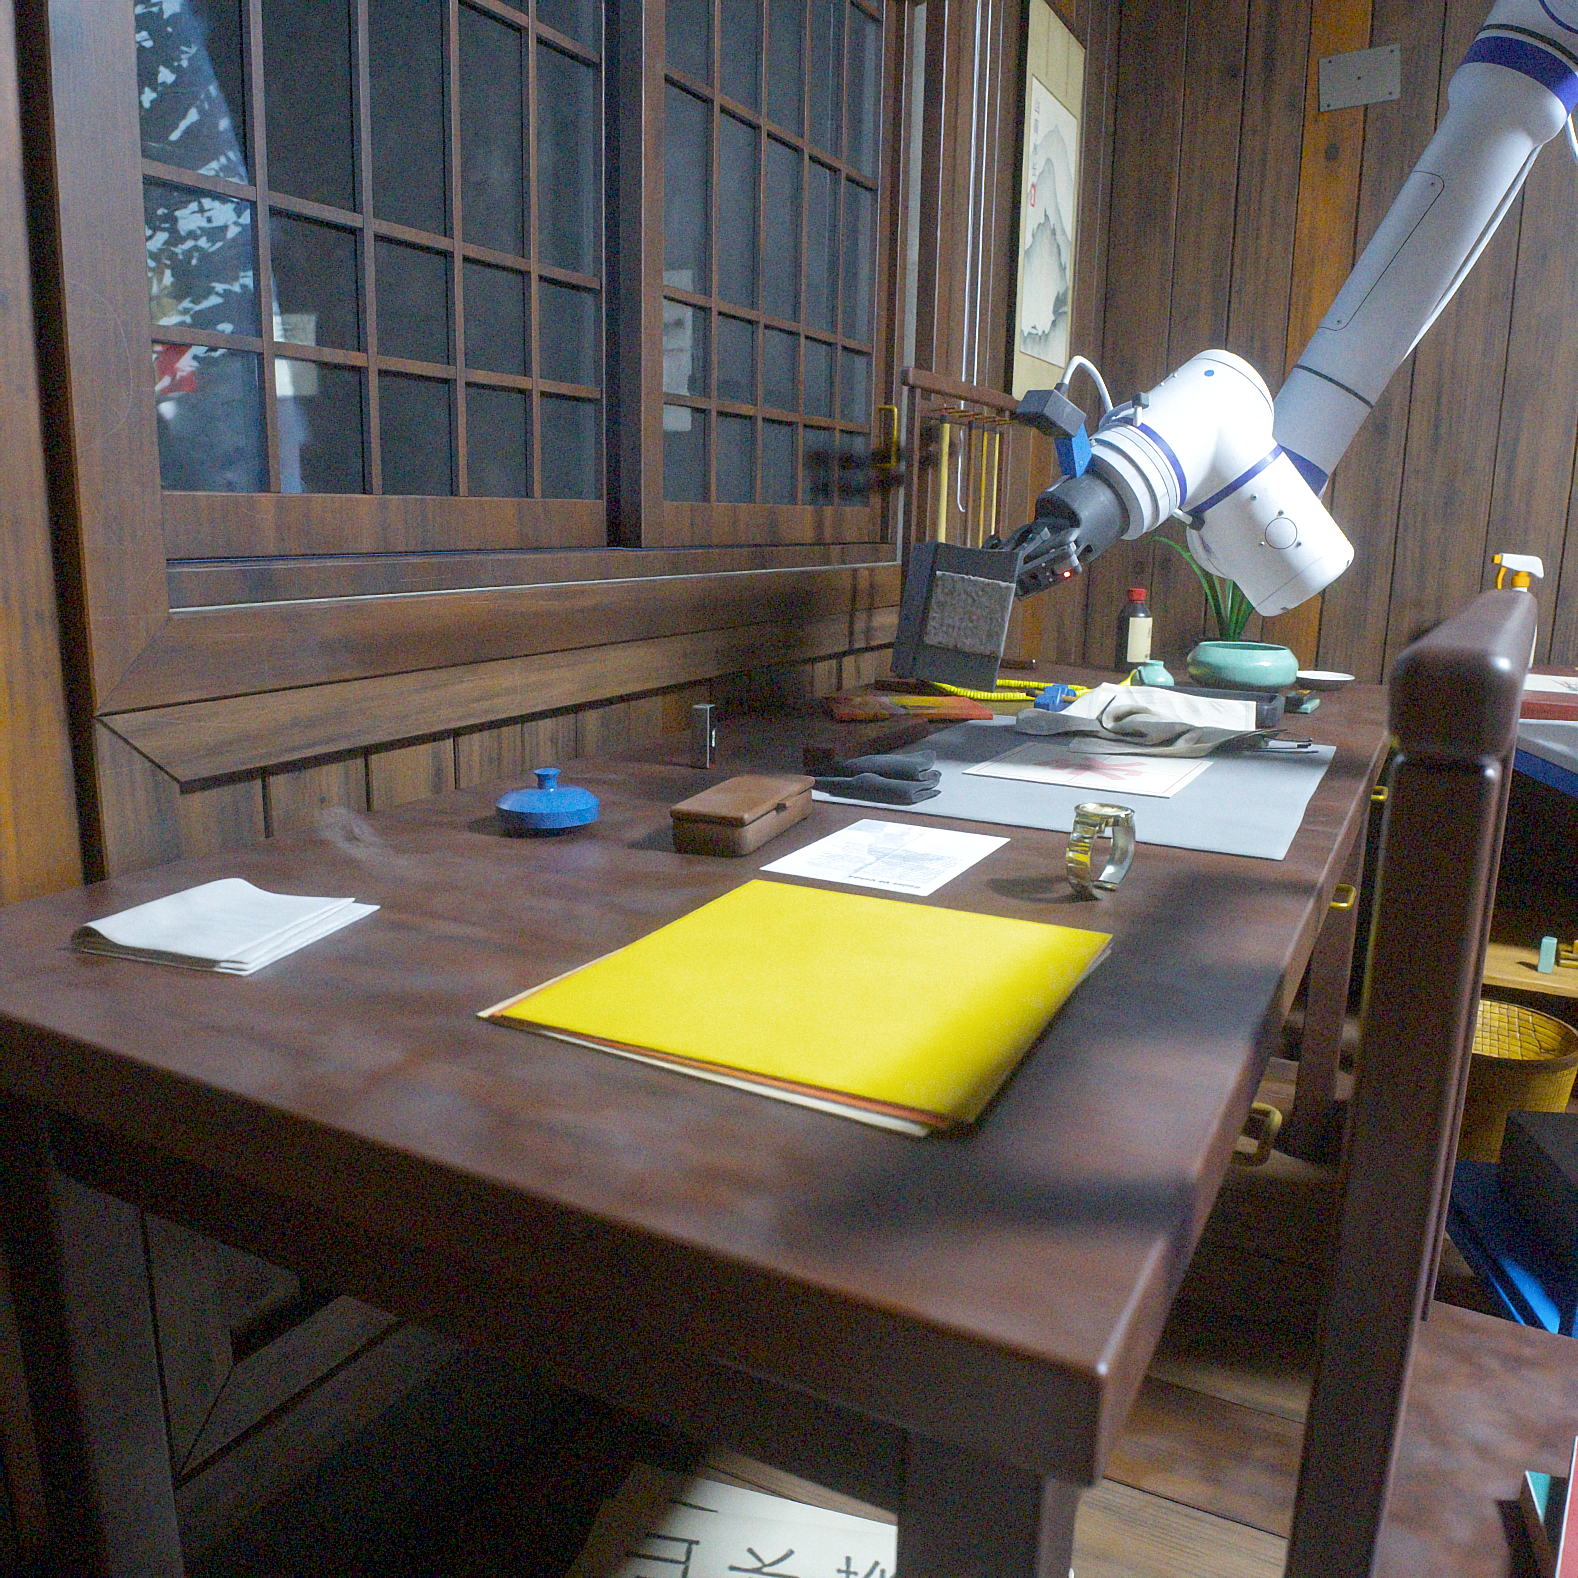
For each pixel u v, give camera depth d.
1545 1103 1.871
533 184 1.335
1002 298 2.345
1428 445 2.693
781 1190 0.480
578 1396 1.501
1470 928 0.433
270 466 1.086
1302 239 2.734
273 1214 0.676
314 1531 1.136
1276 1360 1.599
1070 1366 0.384
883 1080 0.562
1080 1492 0.546
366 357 1.167
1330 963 2.042
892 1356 0.412
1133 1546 1.299
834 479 1.927
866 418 2.018
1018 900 0.850
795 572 1.703
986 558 0.985
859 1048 0.595
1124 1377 0.404
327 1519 1.149
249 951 0.704
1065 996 0.665
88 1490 0.790
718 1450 1.429
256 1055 0.585
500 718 1.216
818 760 1.271
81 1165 0.756
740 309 1.636
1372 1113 0.459
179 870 0.876
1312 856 0.977
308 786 1.042
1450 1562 0.691
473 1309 0.616
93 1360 0.781
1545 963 2.269
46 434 0.812
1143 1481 1.390
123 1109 0.587
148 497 0.858
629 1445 1.433
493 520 1.340
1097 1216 0.465
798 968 0.698
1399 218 1.195
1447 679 0.412
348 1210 0.525
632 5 1.382
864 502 2.045
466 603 1.150
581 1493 1.358
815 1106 0.544
